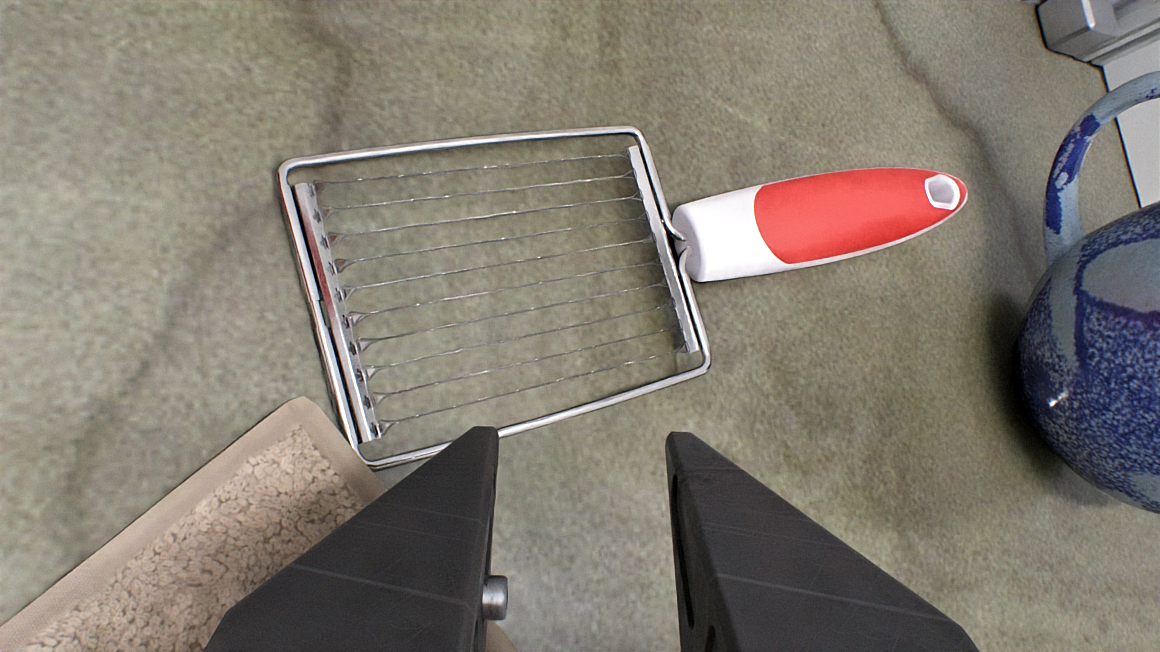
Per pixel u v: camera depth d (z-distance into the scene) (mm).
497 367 176
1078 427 234
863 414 230
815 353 225
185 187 152
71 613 127
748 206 205
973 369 259
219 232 153
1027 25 326
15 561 127
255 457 145
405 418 160
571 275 191
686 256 200
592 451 183
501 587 115
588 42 209
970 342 262
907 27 283
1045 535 259
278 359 153
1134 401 219
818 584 102
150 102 152
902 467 233
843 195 219
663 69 220
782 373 217
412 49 182
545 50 201
